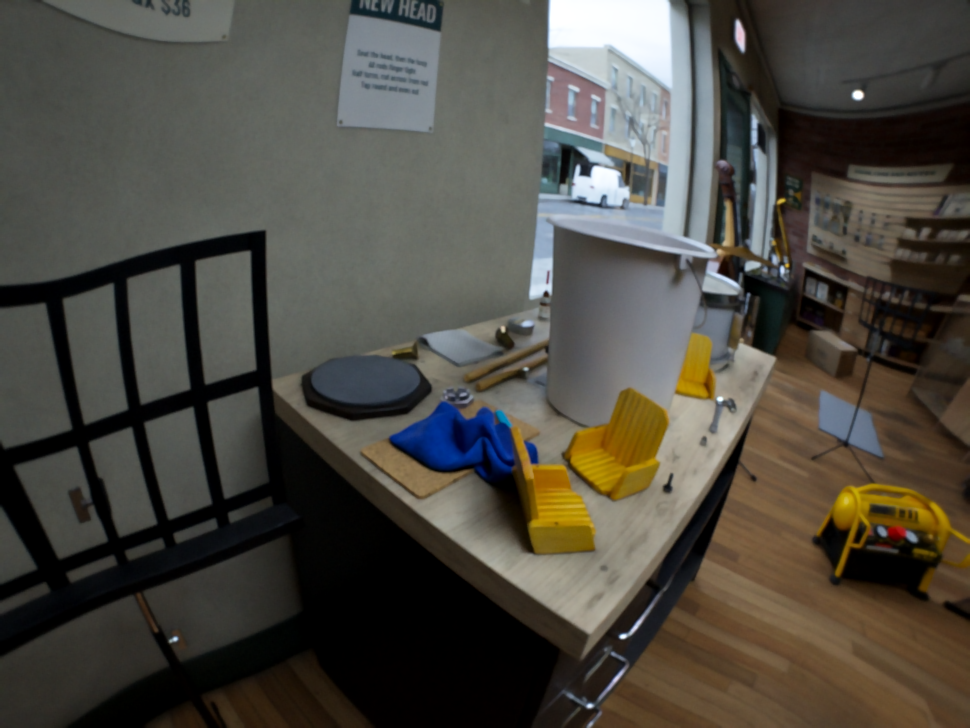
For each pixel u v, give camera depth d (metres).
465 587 0.512
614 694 1.021
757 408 2.680
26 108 0.406
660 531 0.503
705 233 2.543
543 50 1.116
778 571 1.370
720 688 0.963
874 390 3.206
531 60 1.097
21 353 0.461
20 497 0.266
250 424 0.845
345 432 0.653
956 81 3.205
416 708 0.701
